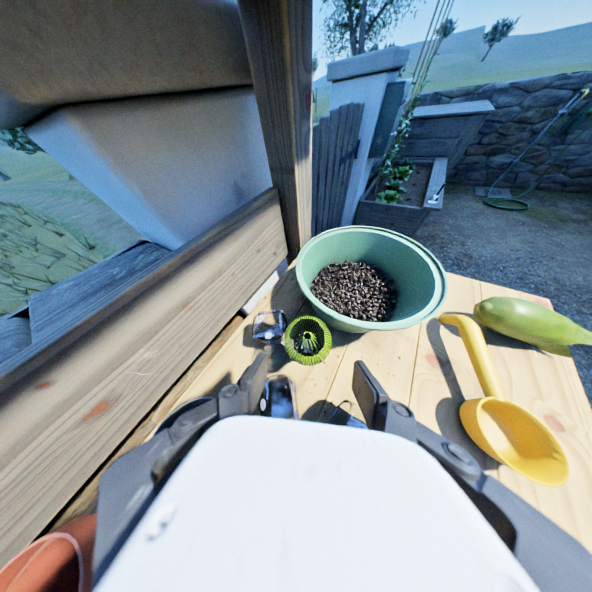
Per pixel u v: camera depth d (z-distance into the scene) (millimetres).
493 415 180
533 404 187
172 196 213
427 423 187
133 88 142
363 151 981
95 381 173
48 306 261
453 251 1468
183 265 205
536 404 186
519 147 1785
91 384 171
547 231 1488
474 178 2135
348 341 259
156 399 257
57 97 116
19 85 103
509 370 209
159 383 249
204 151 224
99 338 161
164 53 147
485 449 155
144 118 165
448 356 227
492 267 1308
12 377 124
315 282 309
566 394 189
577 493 147
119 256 347
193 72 168
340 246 306
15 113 140
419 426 72
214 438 53
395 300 269
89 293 270
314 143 567
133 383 212
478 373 182
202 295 252
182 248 204
